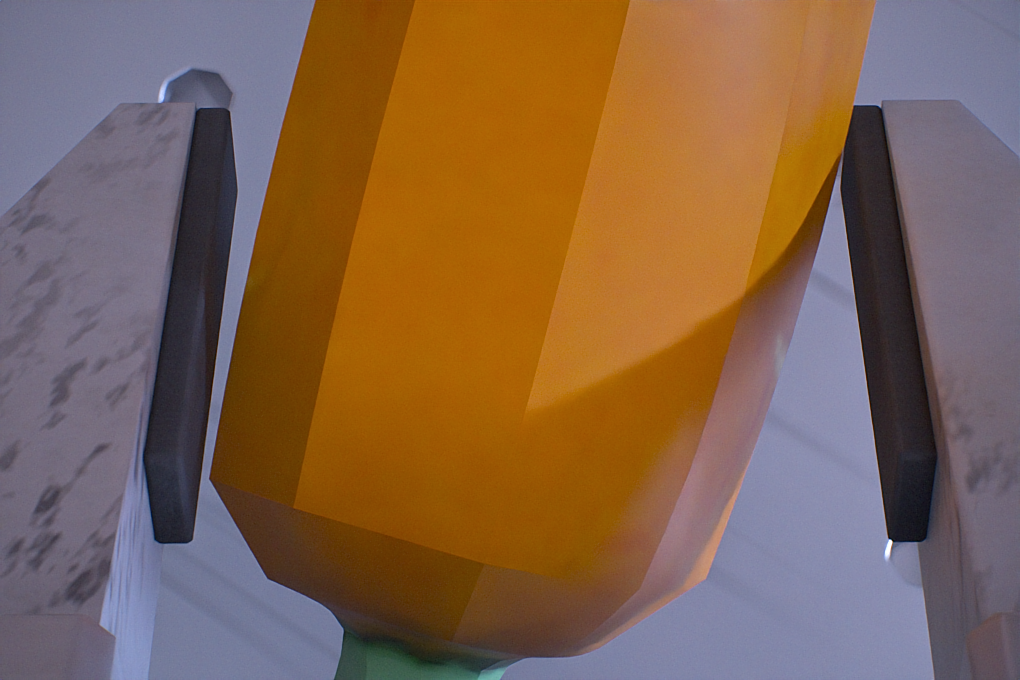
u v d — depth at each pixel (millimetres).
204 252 160
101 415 146
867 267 161
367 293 154
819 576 241
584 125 150
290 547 161
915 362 153
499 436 152
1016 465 142
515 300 152
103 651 130
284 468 158
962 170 164
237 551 247
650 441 156
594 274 152
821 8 157
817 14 157
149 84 257
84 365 150
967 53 250
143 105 171
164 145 167
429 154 153
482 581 154
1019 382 148
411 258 153
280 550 162
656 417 155
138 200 162
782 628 240
